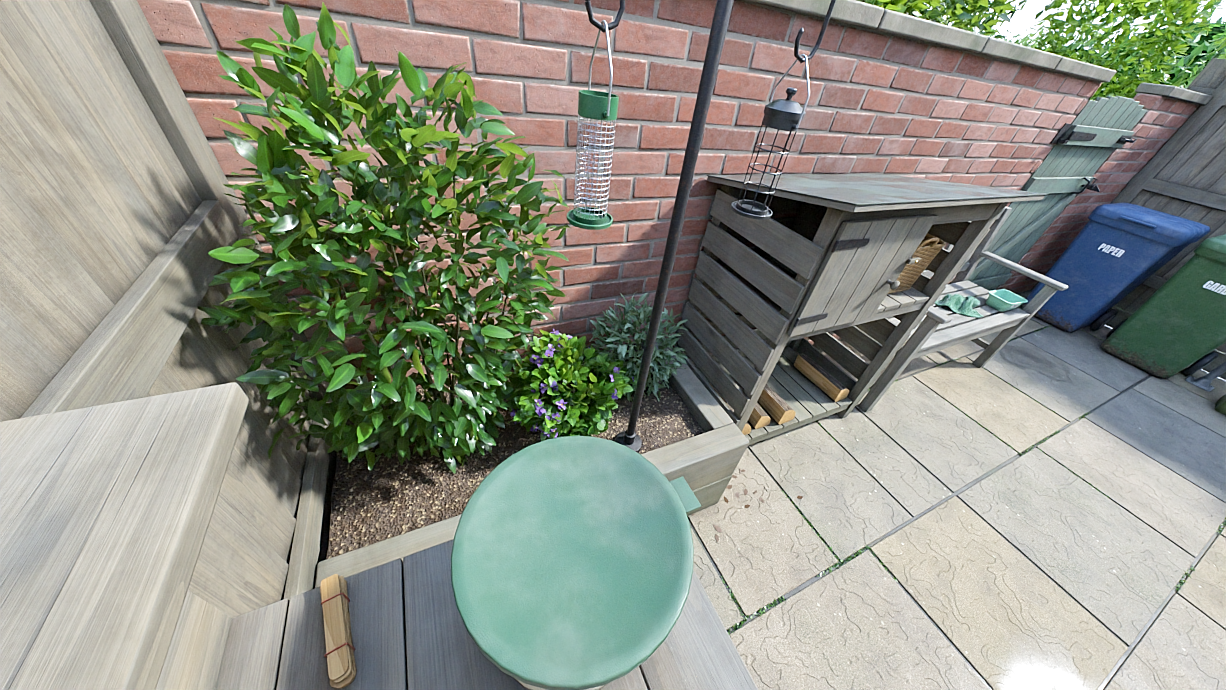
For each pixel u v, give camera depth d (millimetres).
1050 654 1261
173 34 675
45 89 471
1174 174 2805
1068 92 1913
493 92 920
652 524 359
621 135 1112
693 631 457
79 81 526
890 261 1173
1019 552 1528
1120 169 2768
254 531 704
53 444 216
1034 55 1603
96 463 211
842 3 1120
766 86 1209
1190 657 1308
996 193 1190
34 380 395
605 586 314
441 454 1158
